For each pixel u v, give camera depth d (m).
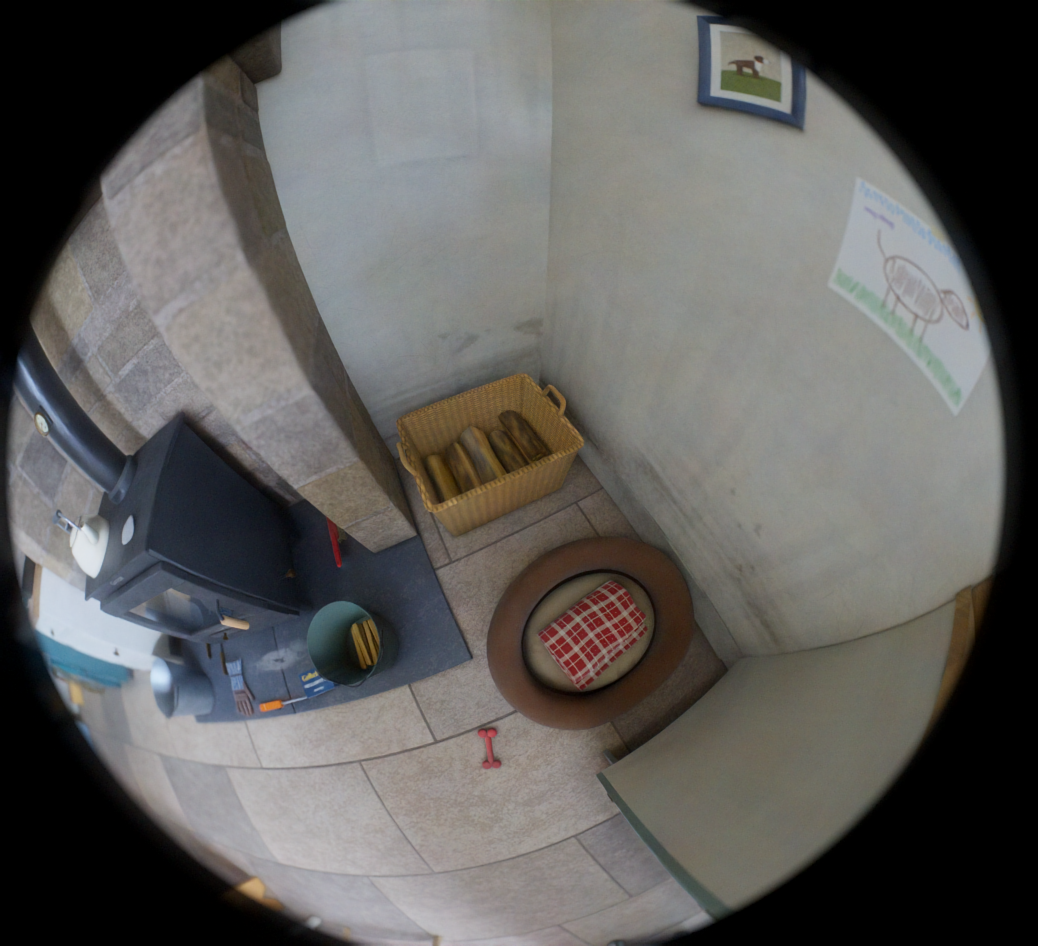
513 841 0.411
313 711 0.655
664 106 0.205
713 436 0.577
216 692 0.581
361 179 0.422
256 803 0.318
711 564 0.707
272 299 0.307
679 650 0.641
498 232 0.701
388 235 0.579
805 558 0.398
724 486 0.592
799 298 0.263
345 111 0.248
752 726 0.312
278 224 0.349
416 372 0.982
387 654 0.692
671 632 0.691
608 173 0.442
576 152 0.461
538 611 0.833
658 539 0.911
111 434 0.351
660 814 0.229
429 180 0.499
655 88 0.178
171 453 0.405
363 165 0.394
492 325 0.976
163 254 0.124
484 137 0.439
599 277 0.685
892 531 0.188
